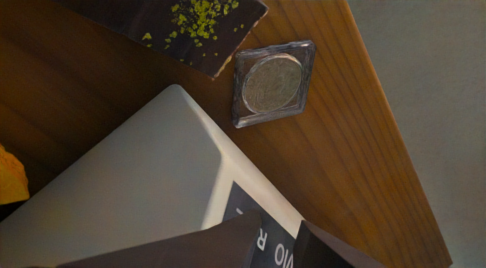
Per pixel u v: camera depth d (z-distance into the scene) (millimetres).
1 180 231
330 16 283
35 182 258
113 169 230
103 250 205
